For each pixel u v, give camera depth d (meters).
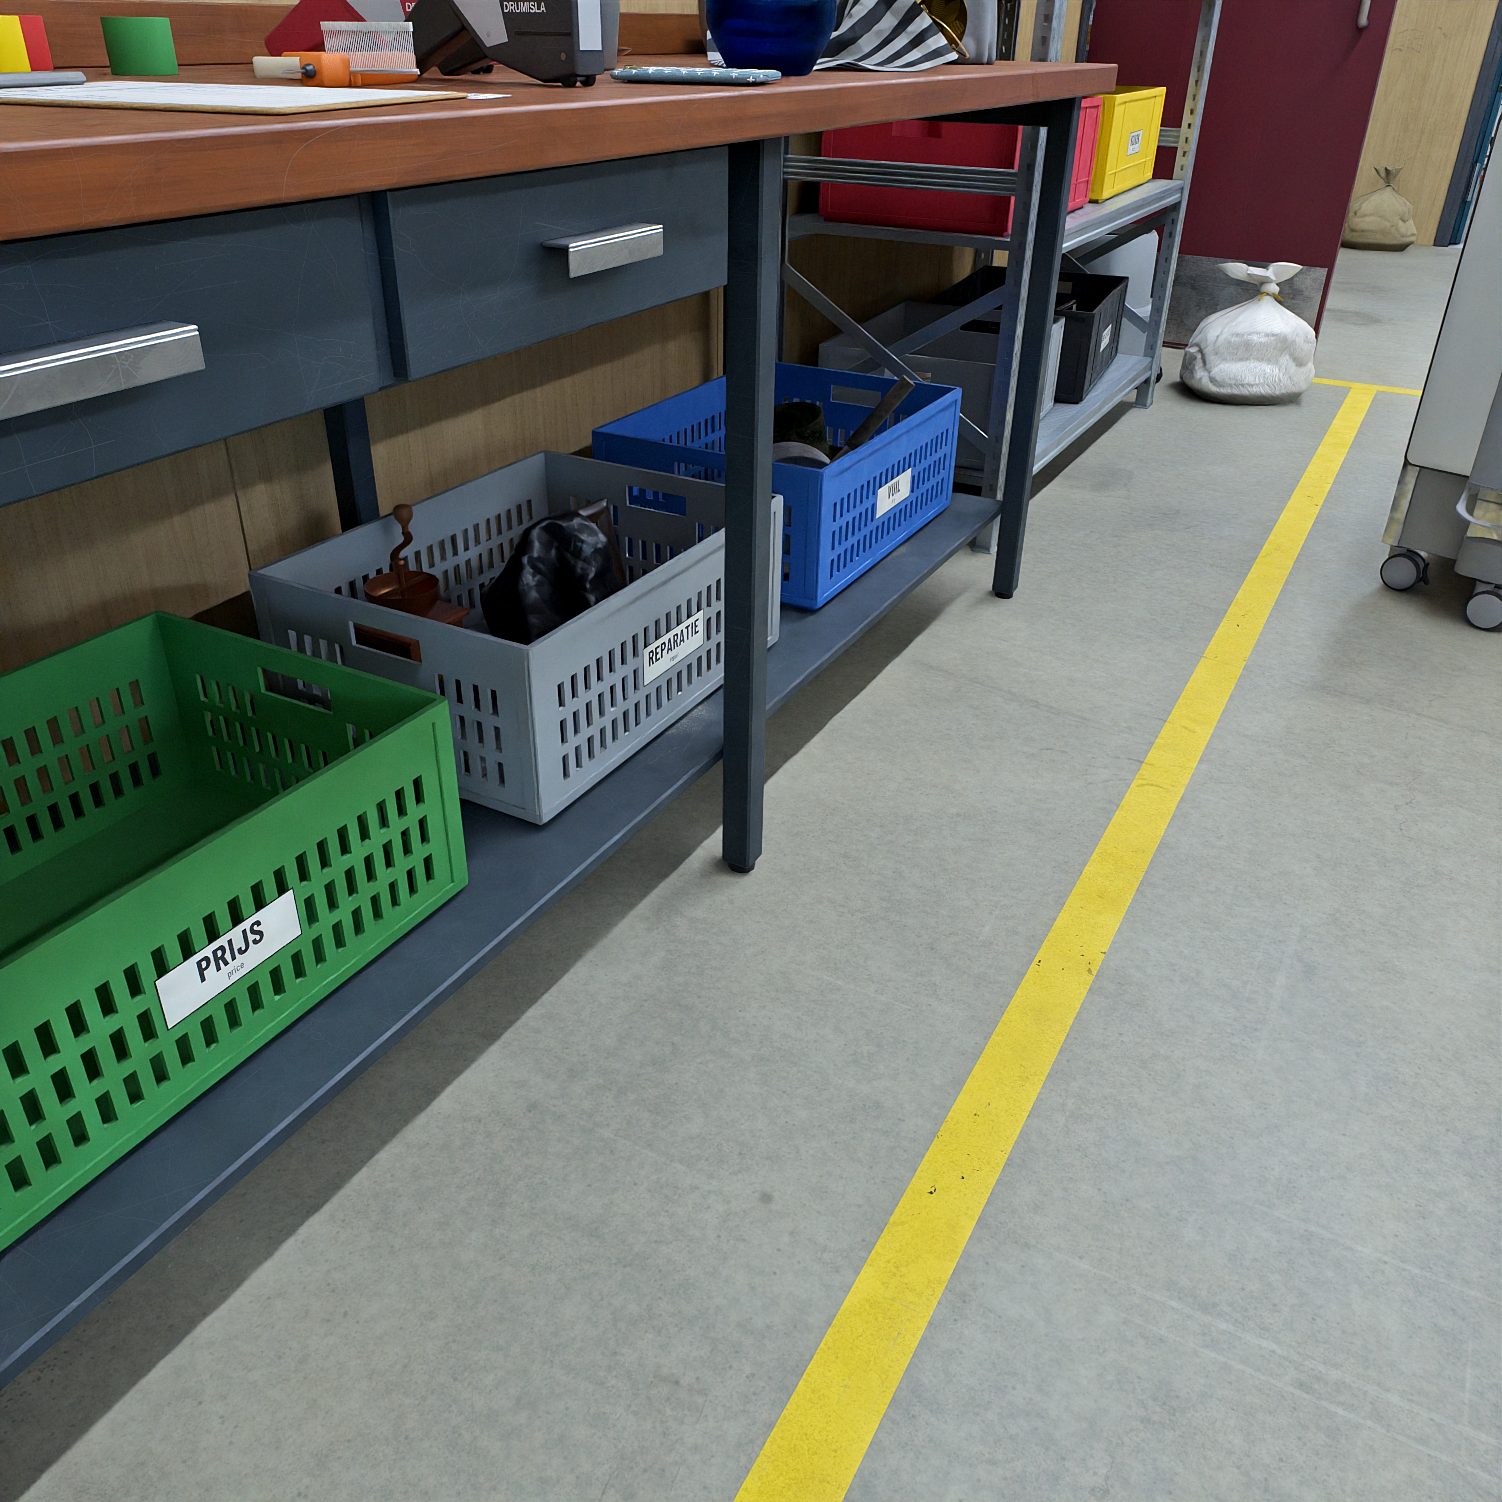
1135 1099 1.297
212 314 0.705
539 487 1.866
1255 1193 1.194
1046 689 2.095
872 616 1.903
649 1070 1.323
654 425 2.098
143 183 0.620
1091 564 2.584
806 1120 1.266
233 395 0.731
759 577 1.429
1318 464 3.199
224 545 1.605
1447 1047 1.370
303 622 1.431
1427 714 2.037
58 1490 0.939
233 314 0.717
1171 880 1.631
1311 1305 1.090
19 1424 0.982
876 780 1.836
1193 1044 1.368
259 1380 1.017
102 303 0.647
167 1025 0.982
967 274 3.691
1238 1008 1.419
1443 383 2.204
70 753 1.290
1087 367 3.085
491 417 1.995
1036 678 2.130
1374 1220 1.169
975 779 1.842
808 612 1.909
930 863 1.656
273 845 1.033
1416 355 4.295
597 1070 1.322
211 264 0.697
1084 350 3.063
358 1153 1.221
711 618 1.609
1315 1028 1.393
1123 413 3.598
